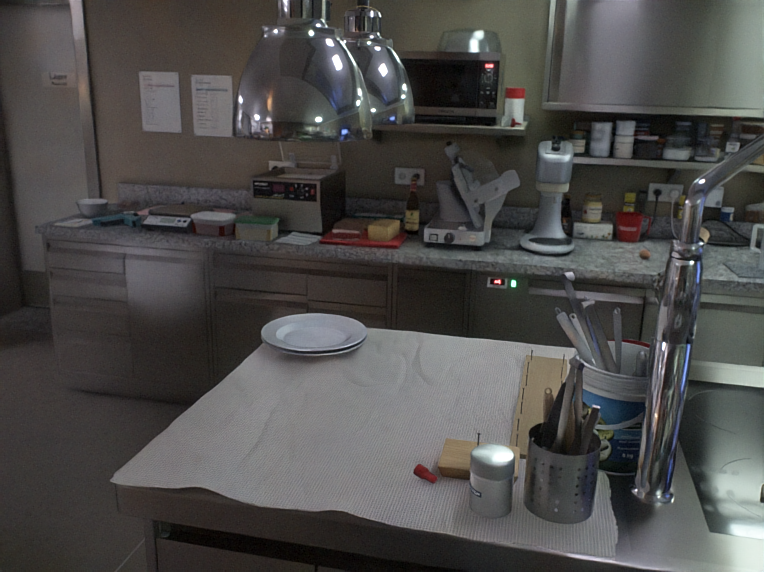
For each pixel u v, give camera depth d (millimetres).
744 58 2974
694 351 2998
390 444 1533
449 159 3719
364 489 1367
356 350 2040
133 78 3975
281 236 3396
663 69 3025
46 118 4670
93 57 3993
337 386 1806
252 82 1264
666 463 1328
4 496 2875
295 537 1306
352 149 3816
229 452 1485
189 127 3983
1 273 4857
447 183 3443
